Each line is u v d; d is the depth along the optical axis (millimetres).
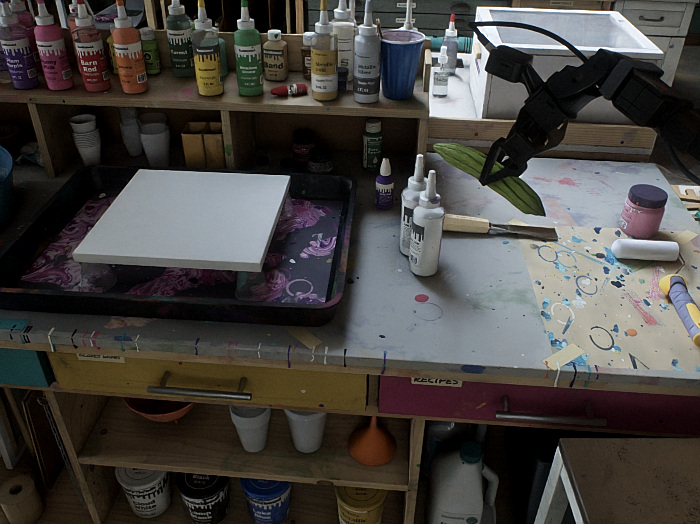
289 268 1106
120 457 1281
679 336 973
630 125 1494
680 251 1172
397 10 3061
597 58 718
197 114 1509
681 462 848
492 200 1328
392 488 1241
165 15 3166
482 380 937
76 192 1287
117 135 1559
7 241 1180
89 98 1280
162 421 1310
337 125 1493
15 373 1078
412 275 1102
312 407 1058
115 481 1472
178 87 1330
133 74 1270
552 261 1141
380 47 1213
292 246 1164
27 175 1406
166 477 1412
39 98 1290
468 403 1020
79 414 1279
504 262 1137
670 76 3106
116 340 956
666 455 857
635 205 1187
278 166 1452
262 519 1403
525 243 1190
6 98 1296
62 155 1421
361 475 1251
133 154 1500
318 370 956
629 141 1504
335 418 1372
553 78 762
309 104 1253
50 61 1272
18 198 1318
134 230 1064
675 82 4627
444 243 1188
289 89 1324
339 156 1499
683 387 910
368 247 1174
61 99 1287
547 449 1509
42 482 1514
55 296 977
